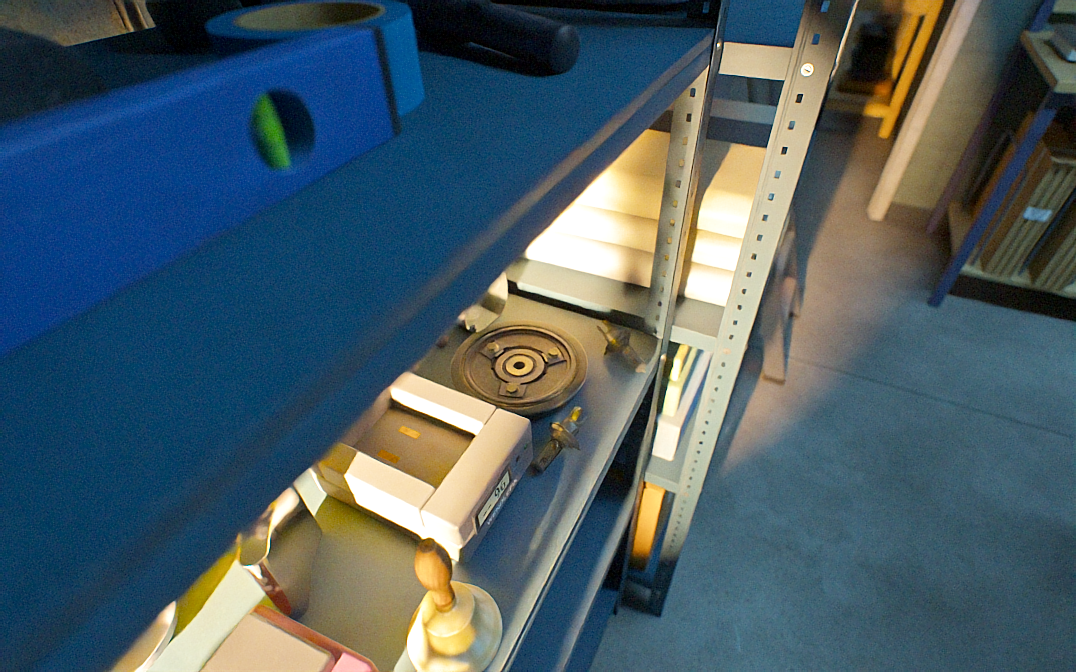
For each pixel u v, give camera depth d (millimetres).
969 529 1477
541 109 315
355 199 231
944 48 2254
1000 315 2171
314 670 389
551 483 580
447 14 408
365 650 458
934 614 1311
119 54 435
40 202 155
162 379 150
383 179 246
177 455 130
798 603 1336
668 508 1334
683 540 1061
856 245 2591
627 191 706
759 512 1527
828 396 1856
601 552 911
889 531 1476
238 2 410
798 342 2070
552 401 634
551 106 319
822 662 1236
